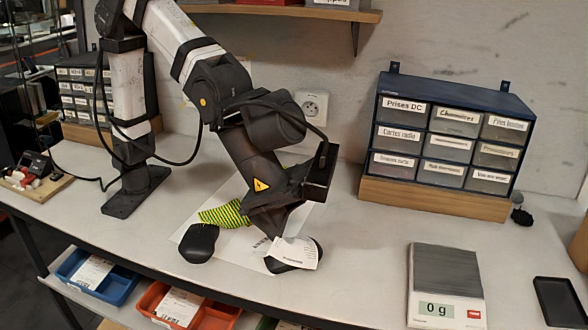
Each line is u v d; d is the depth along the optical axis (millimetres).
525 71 673
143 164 682
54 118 2071
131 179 662
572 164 728
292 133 417
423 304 468
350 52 763
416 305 468
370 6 689
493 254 586
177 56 433
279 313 485
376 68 765
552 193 776
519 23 633
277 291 505
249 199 487
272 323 800
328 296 501
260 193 478
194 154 577
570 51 621
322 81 811
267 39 797
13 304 1237
